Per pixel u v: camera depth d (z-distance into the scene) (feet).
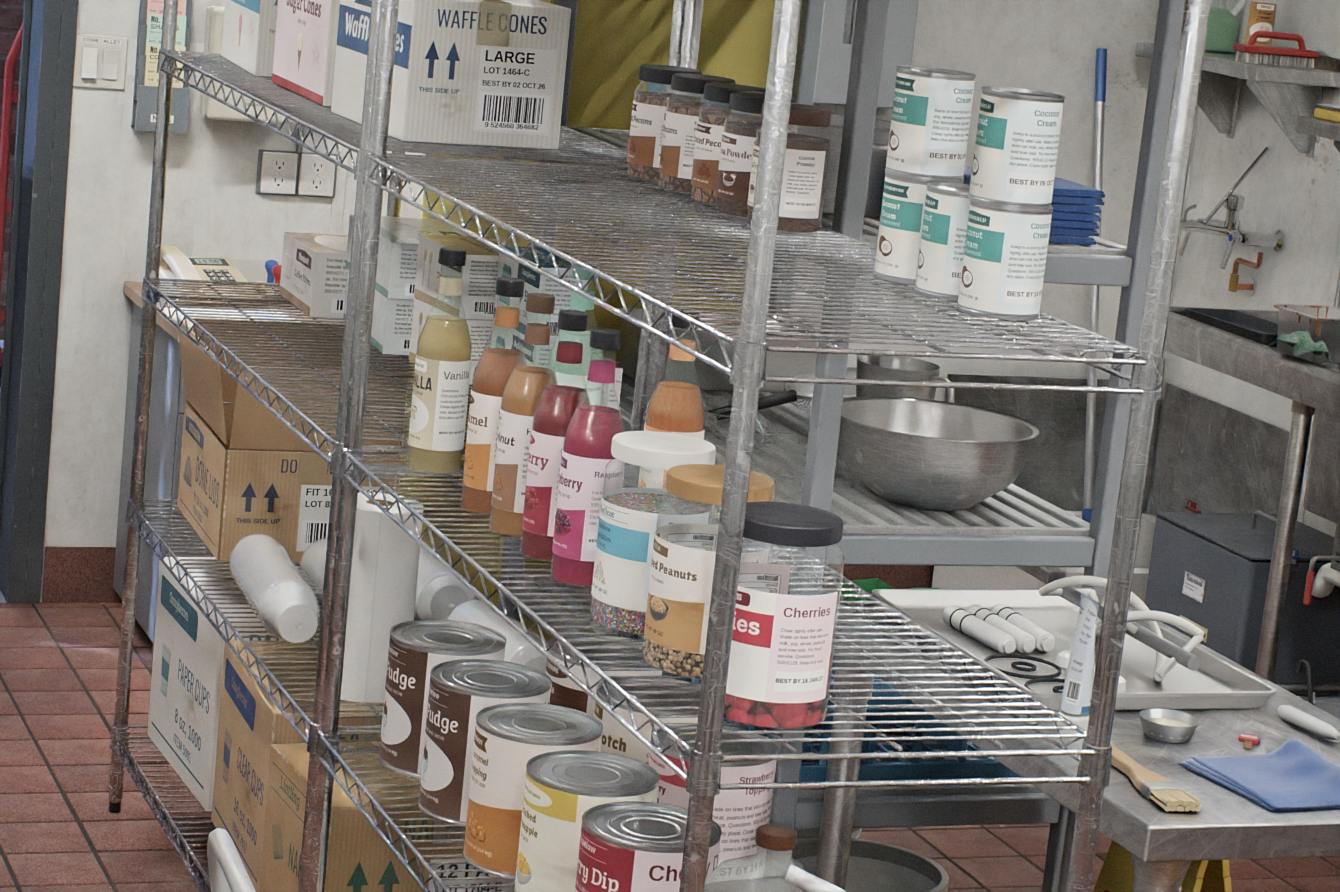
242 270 22.527
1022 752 9.980
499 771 12.080
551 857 11.533
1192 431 25.014
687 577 10.353
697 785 9.588
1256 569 21.406
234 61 16.873
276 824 14.933
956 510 13.565
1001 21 24.290
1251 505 24.165
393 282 15.837
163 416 21.157
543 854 11.552
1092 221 13.286
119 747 17.859
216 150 22.261
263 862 15.115
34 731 19.507
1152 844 10.212
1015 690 10.730
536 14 14.019
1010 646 12.143
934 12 24.064
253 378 15.064
